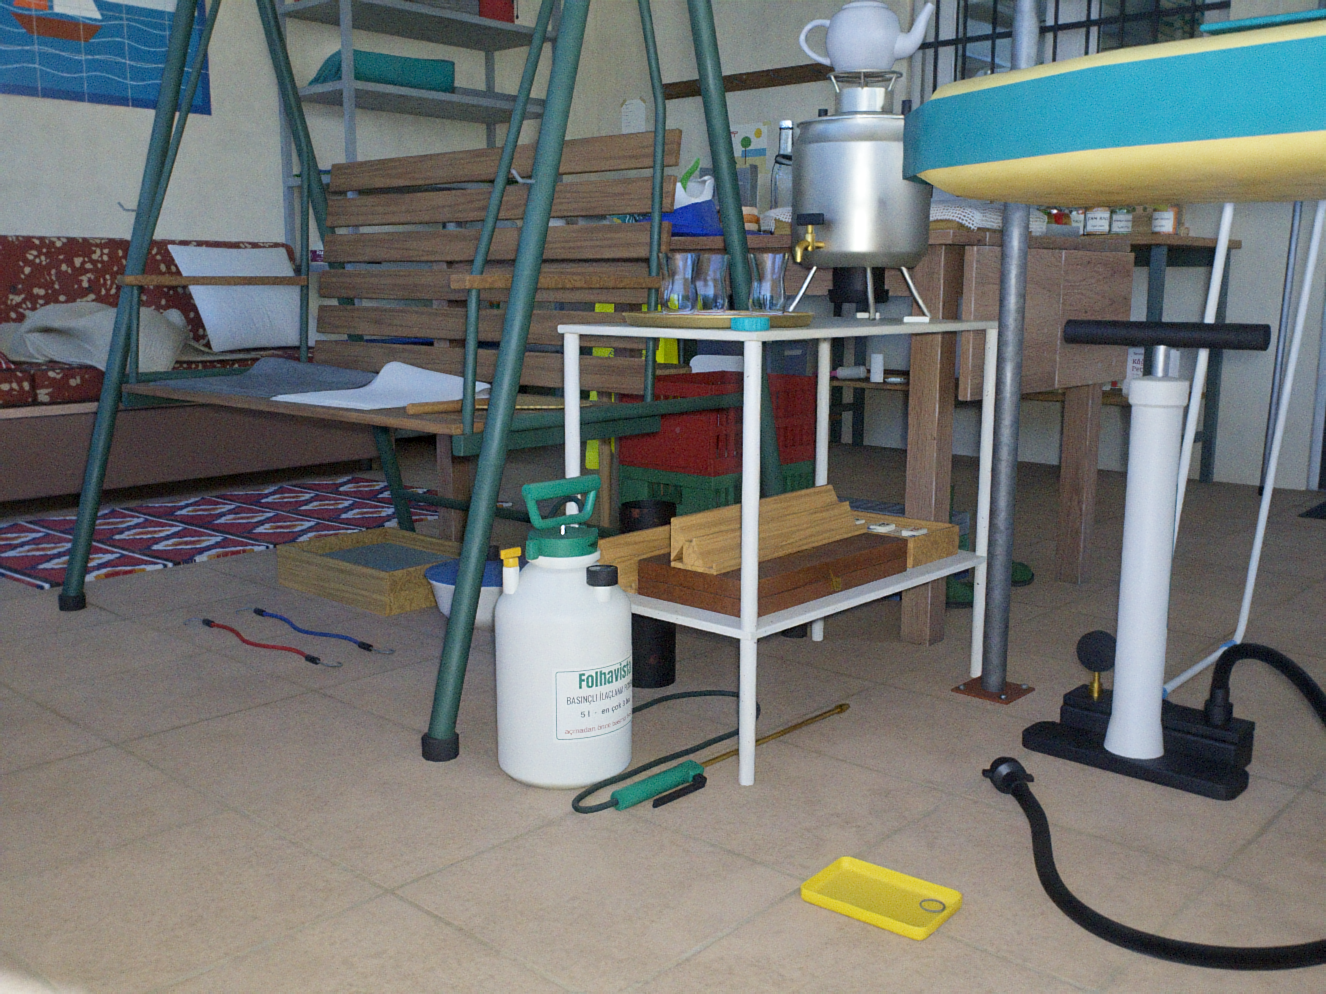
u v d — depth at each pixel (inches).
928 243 86.12
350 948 49.94
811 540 75.11
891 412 200.75
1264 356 162.40
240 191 184.30
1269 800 64.52
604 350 176.98
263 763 69.01
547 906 53.34
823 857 57.97
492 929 51.44
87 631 94.76
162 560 117.54
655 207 82.00
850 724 75.40
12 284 157.16
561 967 48.61
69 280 162.22
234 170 183.23
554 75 70.52
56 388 140.37
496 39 202.91
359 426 171.01
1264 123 37.90
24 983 47.38
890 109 77.65
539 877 55.93
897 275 90.06
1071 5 177.70
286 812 62.67
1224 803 64.13
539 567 65.51
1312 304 157.87
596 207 88.40
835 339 203.78
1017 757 70.25
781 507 76.60
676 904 53.55
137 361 99.64
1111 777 67.45
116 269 166.53
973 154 47.73
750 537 63.92
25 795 64.63
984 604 83.58
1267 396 162.76
